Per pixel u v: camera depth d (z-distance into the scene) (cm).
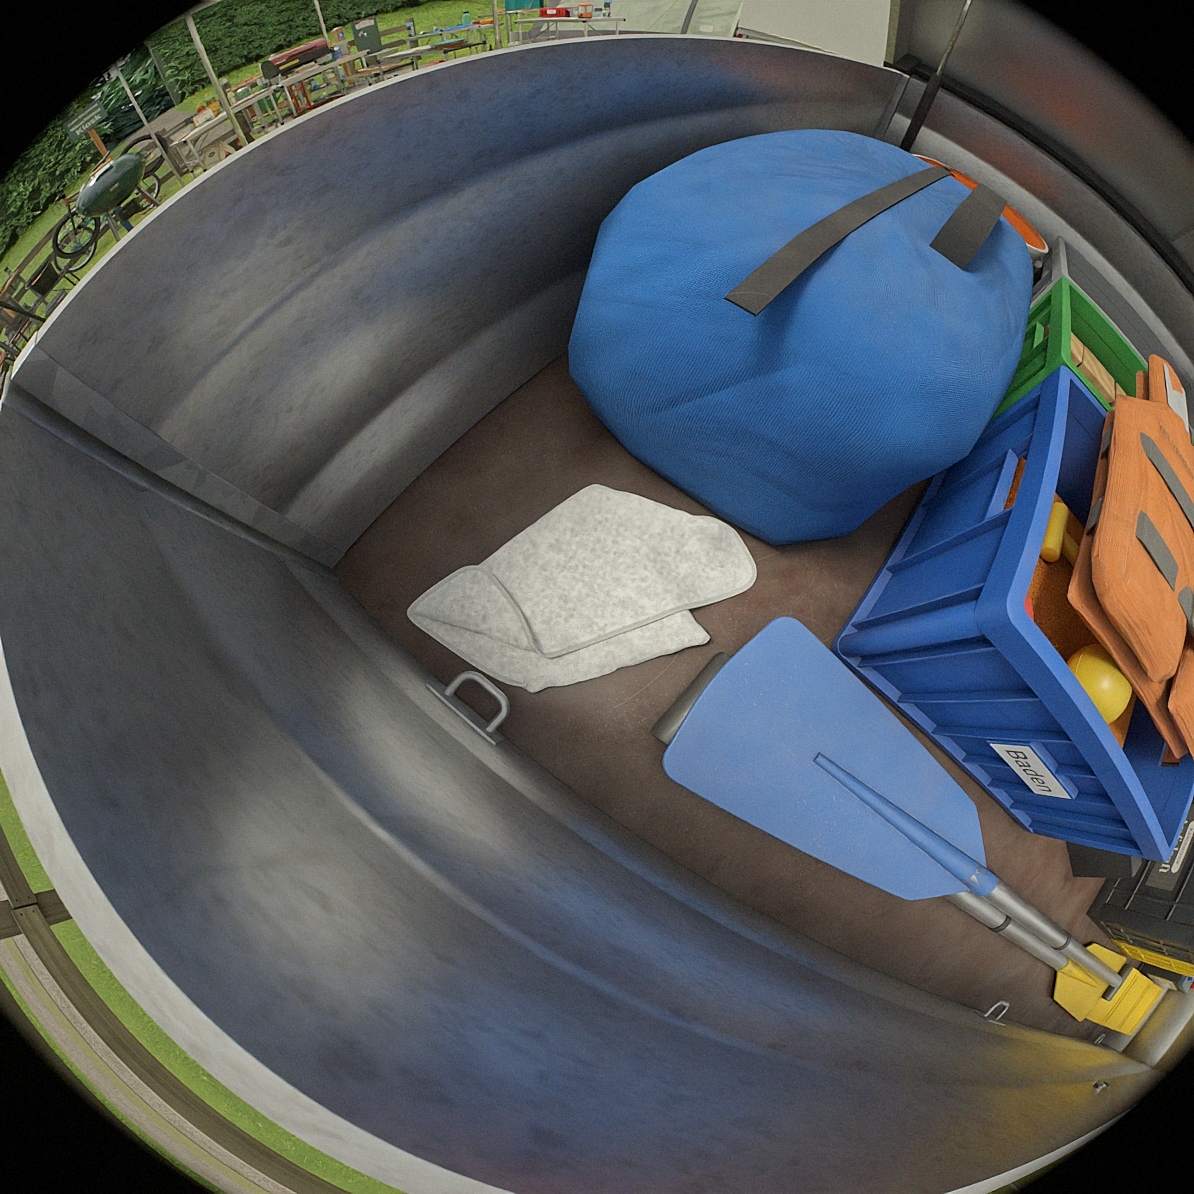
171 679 9.3
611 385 29.5
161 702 8.3
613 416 32.9
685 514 39.8
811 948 29.9
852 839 32.4
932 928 33.0
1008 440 30.0
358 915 8.0
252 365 18.6
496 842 17.7
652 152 26.2
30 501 6.3
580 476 42.2
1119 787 16.8
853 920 33.7
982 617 20.1
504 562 39.1
